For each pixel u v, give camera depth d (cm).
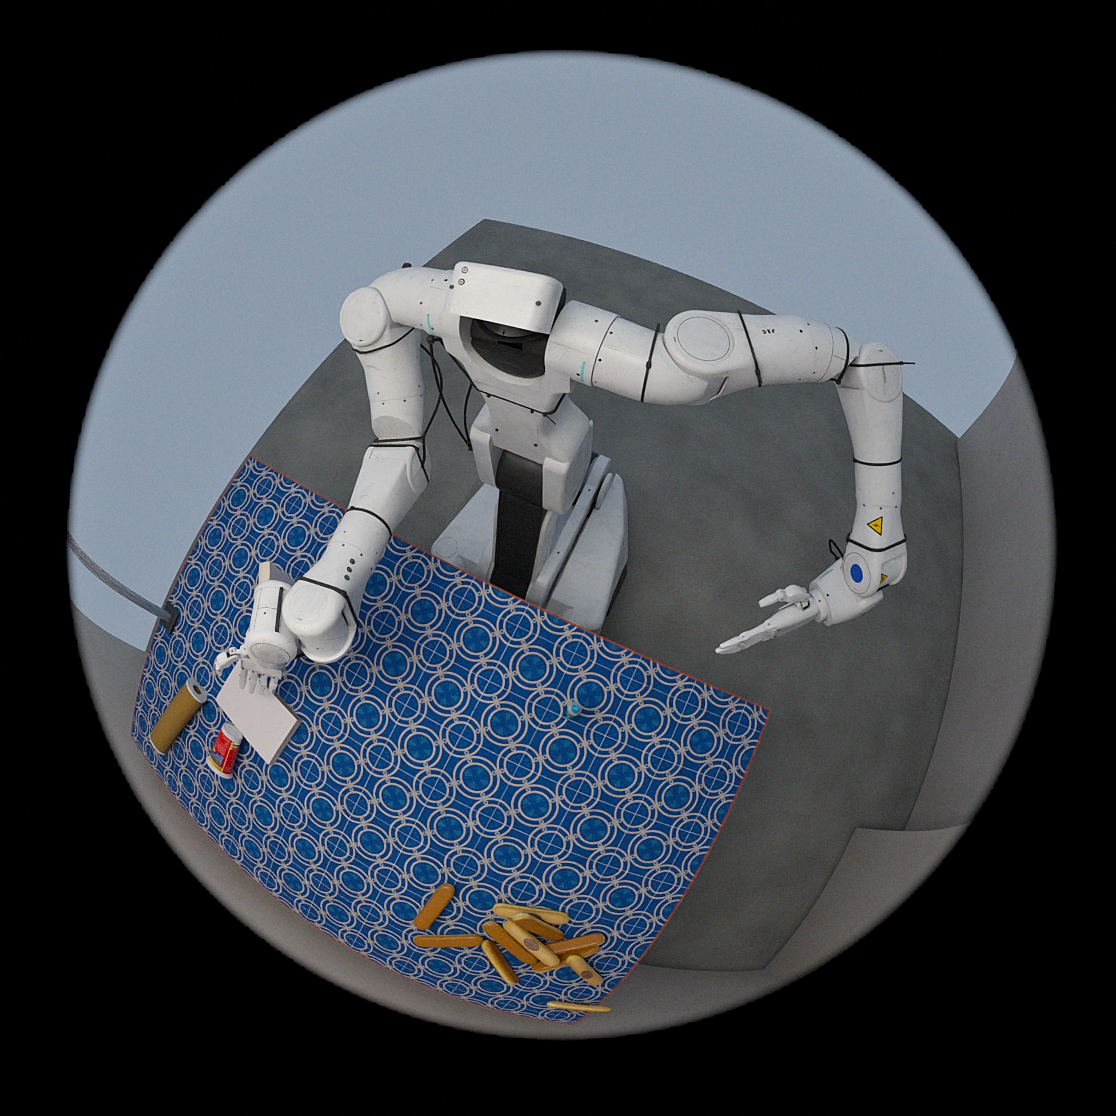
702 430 206.1
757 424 210.1
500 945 62.3
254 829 66.1
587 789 76.4
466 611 87.8
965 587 180.7
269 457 191.1
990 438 177.4
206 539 89.6
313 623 52.1
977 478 190.9
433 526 181.9
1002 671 119.4
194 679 77.0
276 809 69.1
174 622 80.4
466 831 72.1
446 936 60.6
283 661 54.9
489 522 142.3
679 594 176.5
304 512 93.6
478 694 82.1
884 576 59.6
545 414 68.8
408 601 87.8
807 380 52.9
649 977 104.3
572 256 254.4
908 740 153.9
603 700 82.8
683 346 51.2
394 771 75.4
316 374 210.7
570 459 82.8
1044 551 100.8
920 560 188.4
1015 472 143.5
